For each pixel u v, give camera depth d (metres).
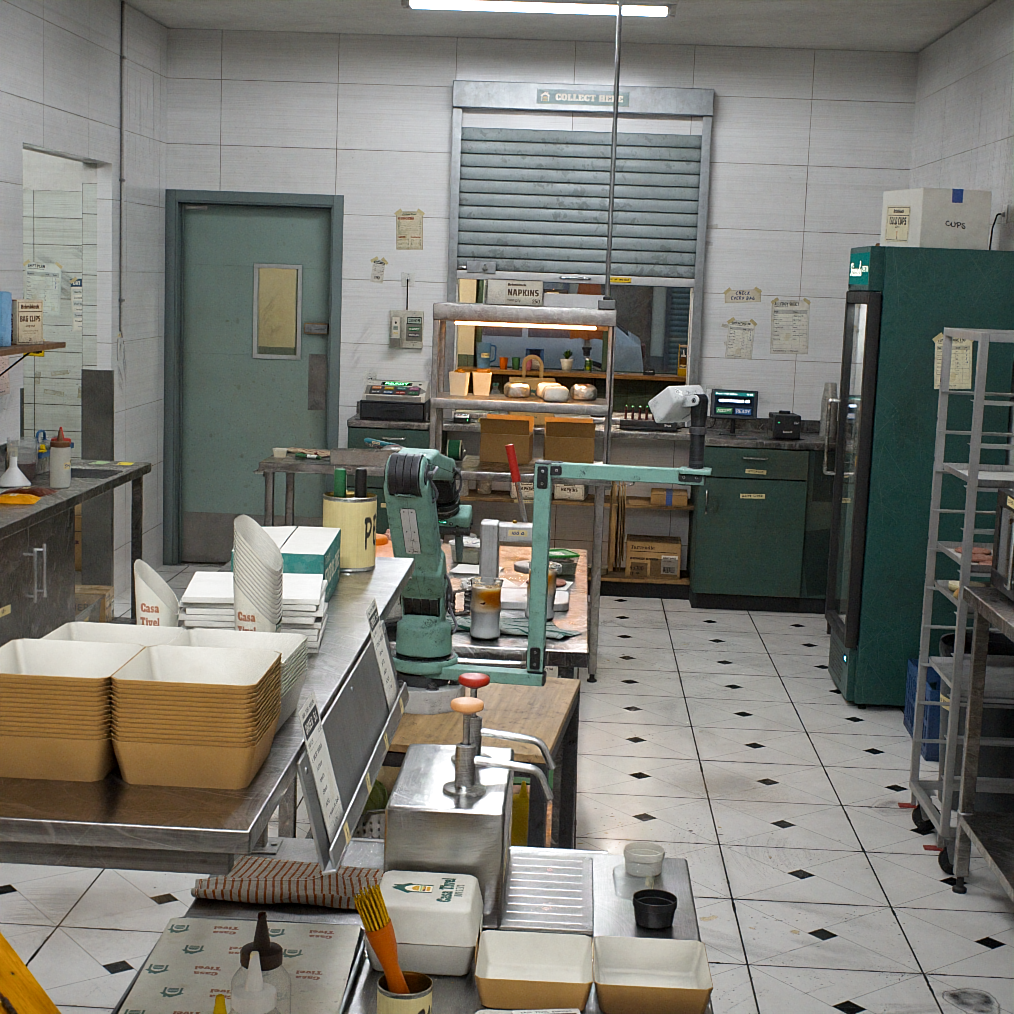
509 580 4.595
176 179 9.077
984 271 6.466
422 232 9.056
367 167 9.020
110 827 1.239
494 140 8.931
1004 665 5.209
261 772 1.377
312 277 9.233
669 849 5.022
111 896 4.481
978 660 4.640
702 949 2.065
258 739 1.335
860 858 5.005
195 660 1.433
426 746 2.442
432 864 2.173
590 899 2.295
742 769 5.877
